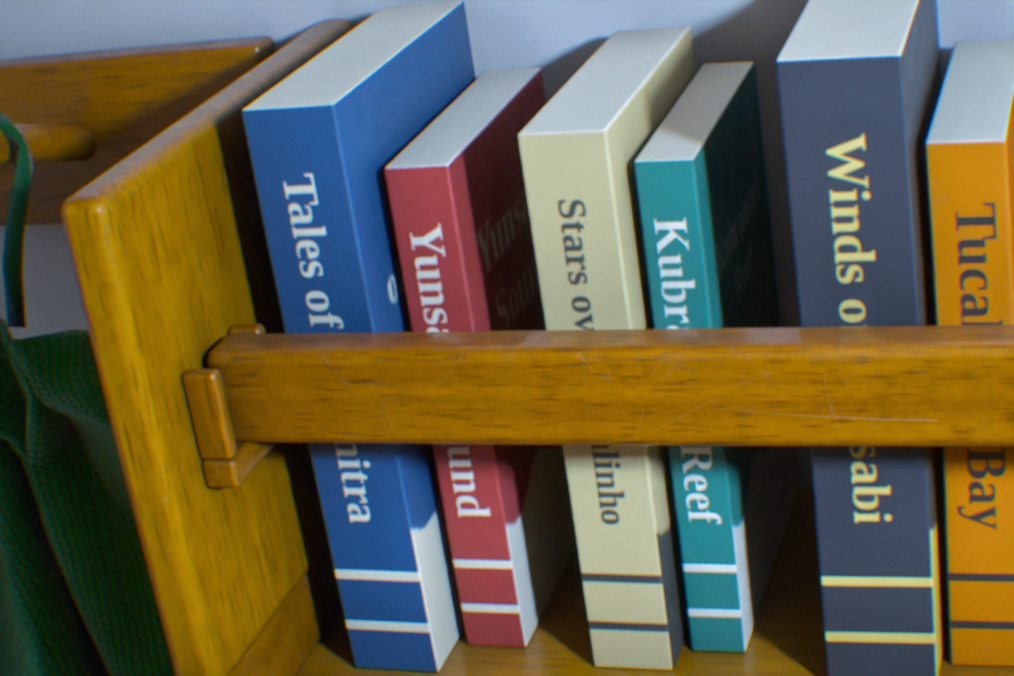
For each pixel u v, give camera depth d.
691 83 0.631
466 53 0.670
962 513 0.571
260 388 0.570
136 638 0.707
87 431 0.671
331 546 0.627
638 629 0.614
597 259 0.563
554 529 0.677
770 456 0.664
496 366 0.542
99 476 0.688
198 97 0.714
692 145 0.566
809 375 0.514
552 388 0.540
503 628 0.643
